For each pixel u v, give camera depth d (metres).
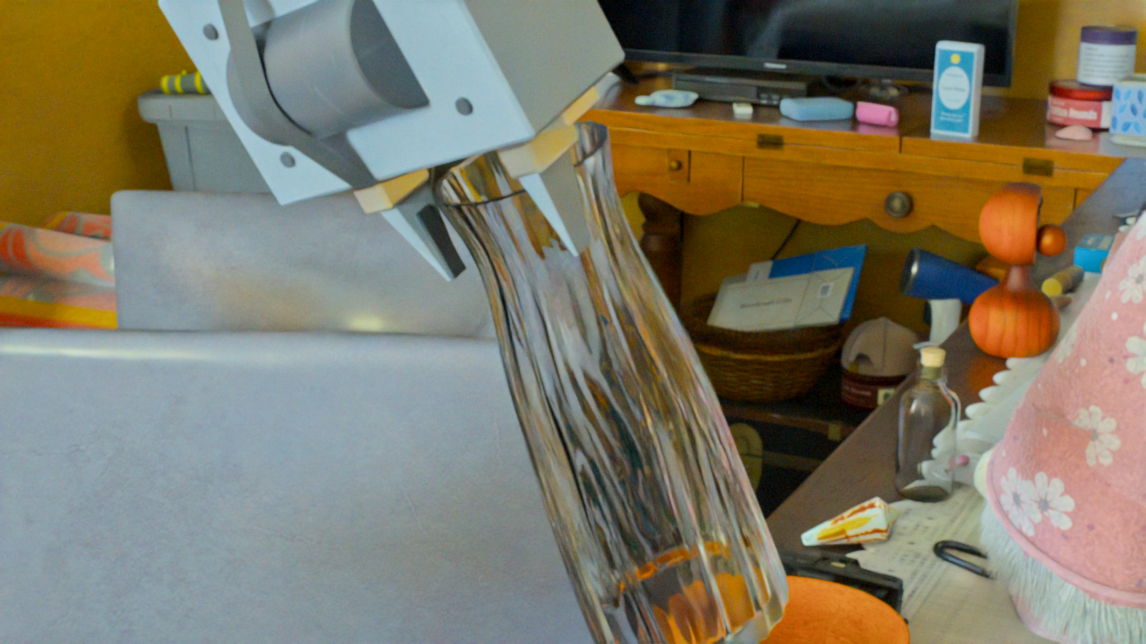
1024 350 1.488
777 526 1.151
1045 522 0.966
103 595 1.804
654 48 2.853
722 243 3.217
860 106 2.646
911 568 1.086
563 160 0.589
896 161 2.555
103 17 3.138
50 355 1.742
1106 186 2.197
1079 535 0.954
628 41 2.869
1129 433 0.936
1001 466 1.003
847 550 1.115
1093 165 2.434
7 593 1.811
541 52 0.550
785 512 1.174
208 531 1.777
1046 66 2.887
